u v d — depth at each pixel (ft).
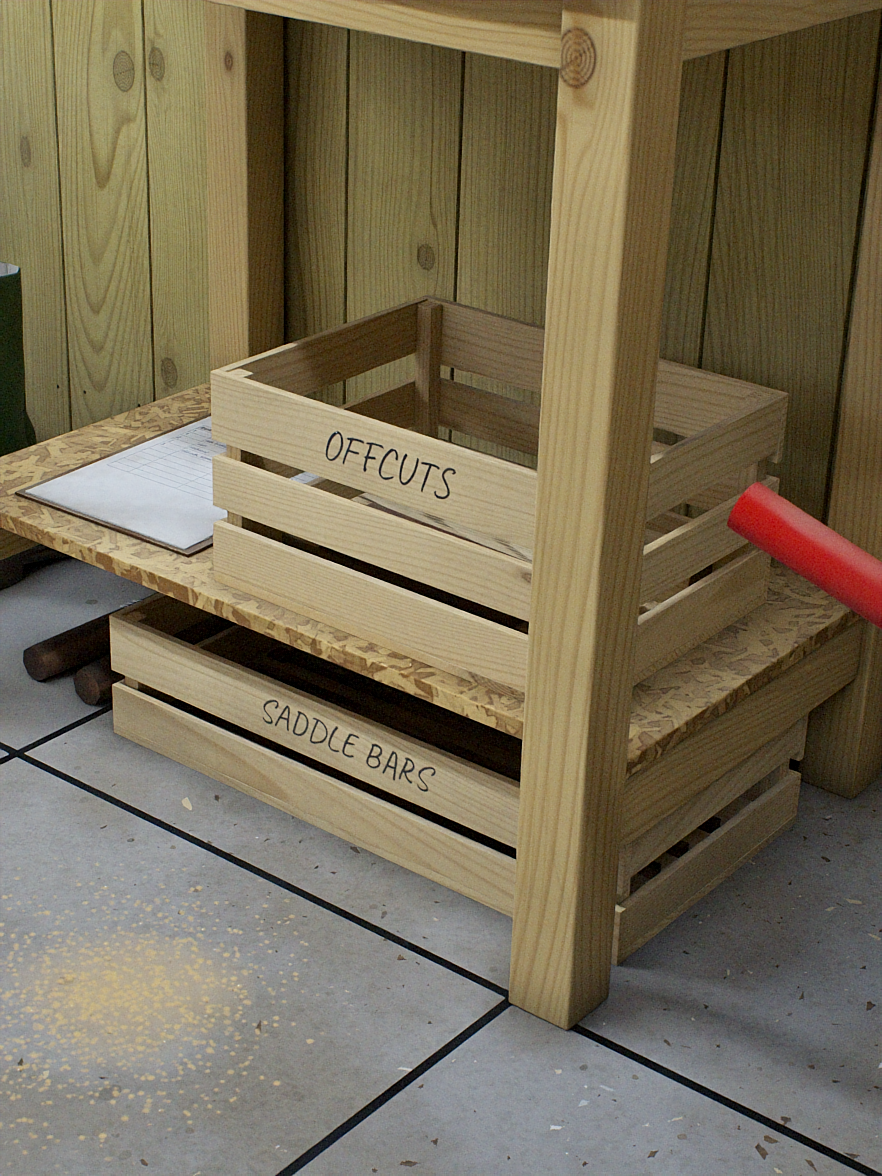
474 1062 5.443
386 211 7.381
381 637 5.948
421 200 7.267
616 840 5.469
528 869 5.461
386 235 7.416
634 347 4.822
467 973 5.789
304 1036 5.518
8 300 7.447
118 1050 5.443
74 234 8.428
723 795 6.066
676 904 6.029
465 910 6.059
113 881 6.137
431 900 6.099
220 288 7.685
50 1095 5.276
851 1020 5.653
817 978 5.818
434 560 5.725
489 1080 5.380
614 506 4.960
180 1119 5.209
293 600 6.125
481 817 5.979
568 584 5.065
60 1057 5.410
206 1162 5.073
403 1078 5.378
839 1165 5.134
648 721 5.619
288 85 7.475
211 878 6.166
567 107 4.626
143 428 7.404
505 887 6.010
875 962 5.894
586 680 5.128
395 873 6.220
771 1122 5.270
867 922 6.069
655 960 5.869
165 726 6.738
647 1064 5.460
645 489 5.053
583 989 5.568
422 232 7.311
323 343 6.353
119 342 8.469
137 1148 5.110
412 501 5.705
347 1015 5.603
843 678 6.422
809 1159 5.150
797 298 6.473
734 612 6.156
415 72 7.106
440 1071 5.406
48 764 6.720
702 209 6.581
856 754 6.604
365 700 7.098
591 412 4.855
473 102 6.996
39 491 6.830
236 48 7.260
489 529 5.565
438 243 7.282
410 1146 5.146
